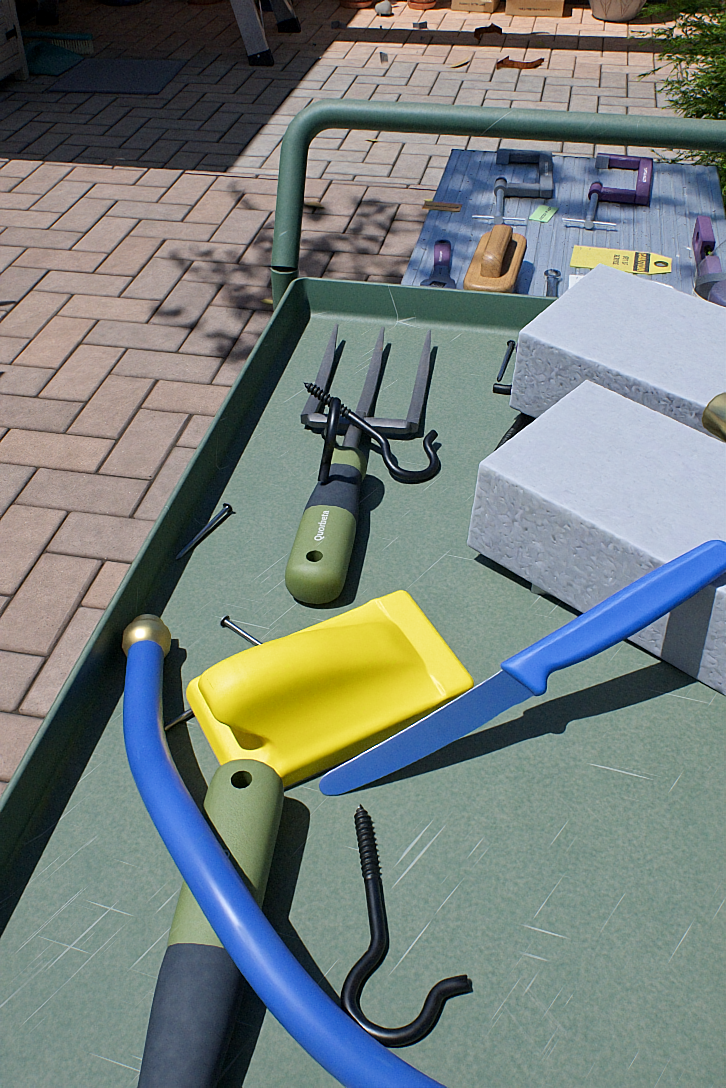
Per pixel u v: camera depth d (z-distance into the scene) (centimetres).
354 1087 34.2
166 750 43.4
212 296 249.2
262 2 461.2
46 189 302.5
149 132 339.8
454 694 48.6
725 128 72.8
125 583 52.6
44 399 214.0
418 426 67.8
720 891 42.4
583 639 46.4
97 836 44.7
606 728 49.0
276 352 75.5
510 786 46.5
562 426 56.1
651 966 39.9
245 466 65.5
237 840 40.5
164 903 42.2
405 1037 37.4
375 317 79.8
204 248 269.7
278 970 35.5
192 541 59.3
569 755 47.8
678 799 45.9
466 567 57.9
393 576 57.4
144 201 295.0
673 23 441.4
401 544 59.5
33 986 39.5
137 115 353.5
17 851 43.7
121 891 42.6
